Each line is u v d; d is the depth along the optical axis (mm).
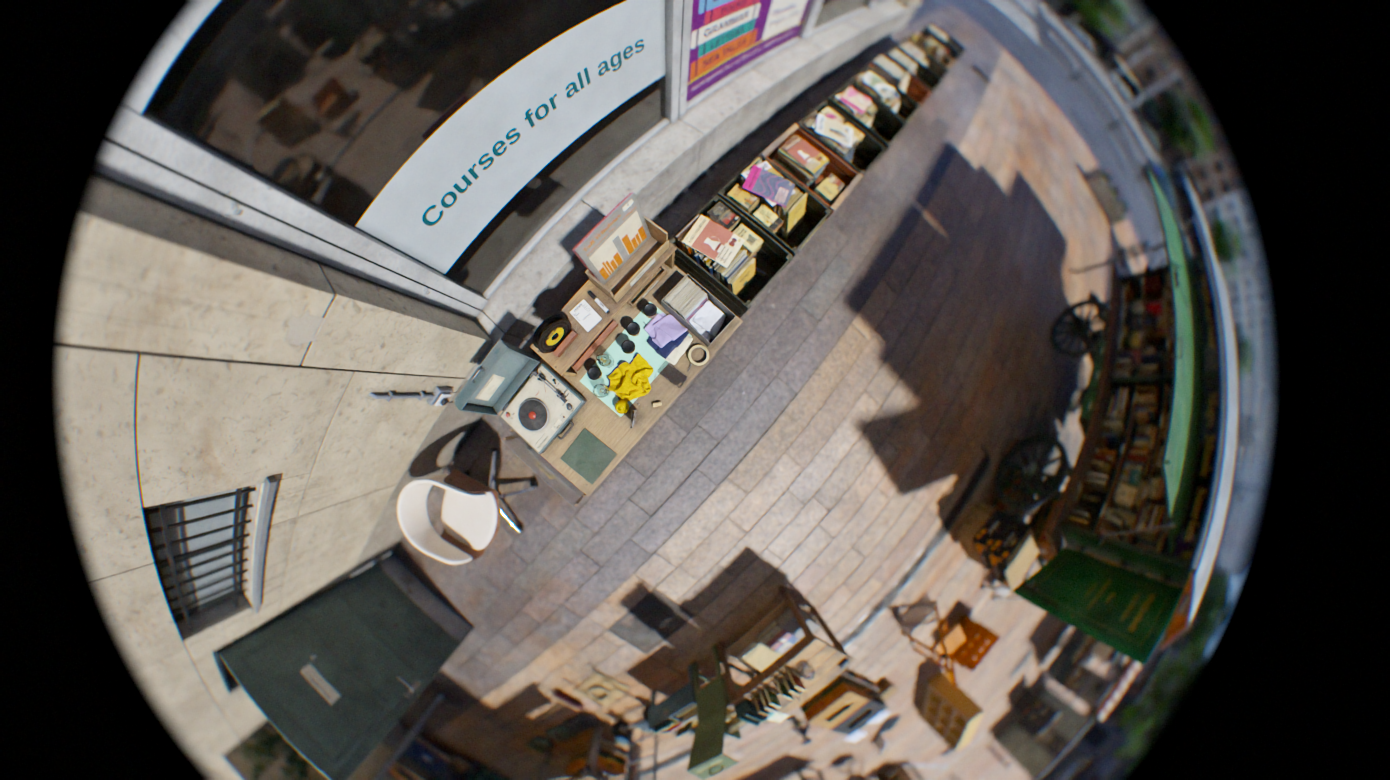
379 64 1836
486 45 1938
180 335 235
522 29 1943
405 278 1156
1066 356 2108
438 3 1685
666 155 1882
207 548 412
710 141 2071
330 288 704
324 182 1135
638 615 2399
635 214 1266
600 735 2225
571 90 1138
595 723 2284
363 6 1039
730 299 1900
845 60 2464
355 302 807
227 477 496
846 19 1957
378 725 897
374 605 1752
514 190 1408
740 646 2211
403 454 1686
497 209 1414
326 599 1406
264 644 668
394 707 1118
